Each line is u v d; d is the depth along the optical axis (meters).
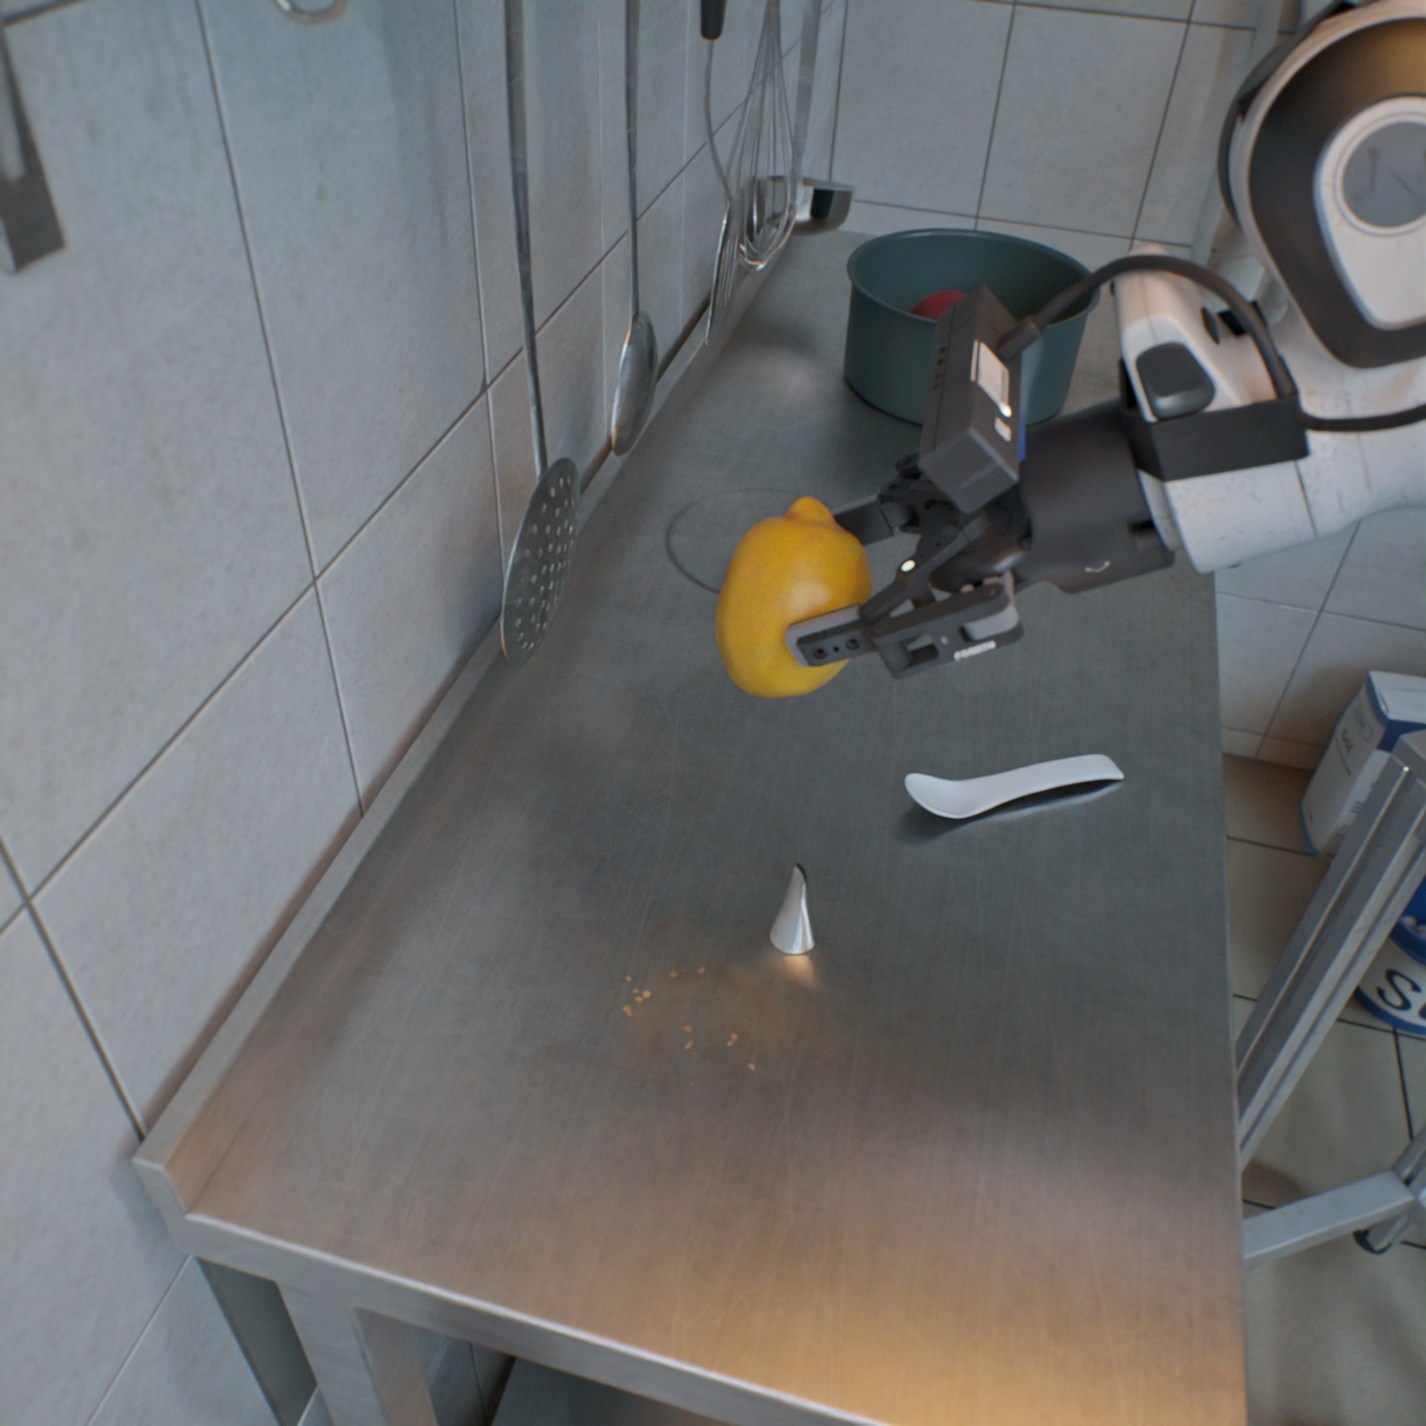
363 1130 0.564
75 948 0.467
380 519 0.633
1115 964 0.651
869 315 1.052
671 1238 0.533
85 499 0.423
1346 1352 1.375
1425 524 1.765
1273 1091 1.044
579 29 0.751
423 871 0.678
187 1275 0.601
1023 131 1.584
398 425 0.631
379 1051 0.594
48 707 0.426
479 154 0.656
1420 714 1.739
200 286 0.458
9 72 0.341
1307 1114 1.593
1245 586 1.898
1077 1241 0.539
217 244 0.463
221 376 0.481
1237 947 1.790
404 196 0.590
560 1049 0.599
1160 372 0.469
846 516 0.624
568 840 0.699
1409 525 1.772
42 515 0.405
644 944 0.648
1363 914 0.878
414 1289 0.515
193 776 0.519
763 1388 0.490
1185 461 0.483
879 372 1.067
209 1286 0.625
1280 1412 1.326
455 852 0.689
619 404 0.791
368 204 0.560
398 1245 0.526
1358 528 1.795
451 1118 0.570
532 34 0.689
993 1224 0.543
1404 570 1.815
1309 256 0.437
